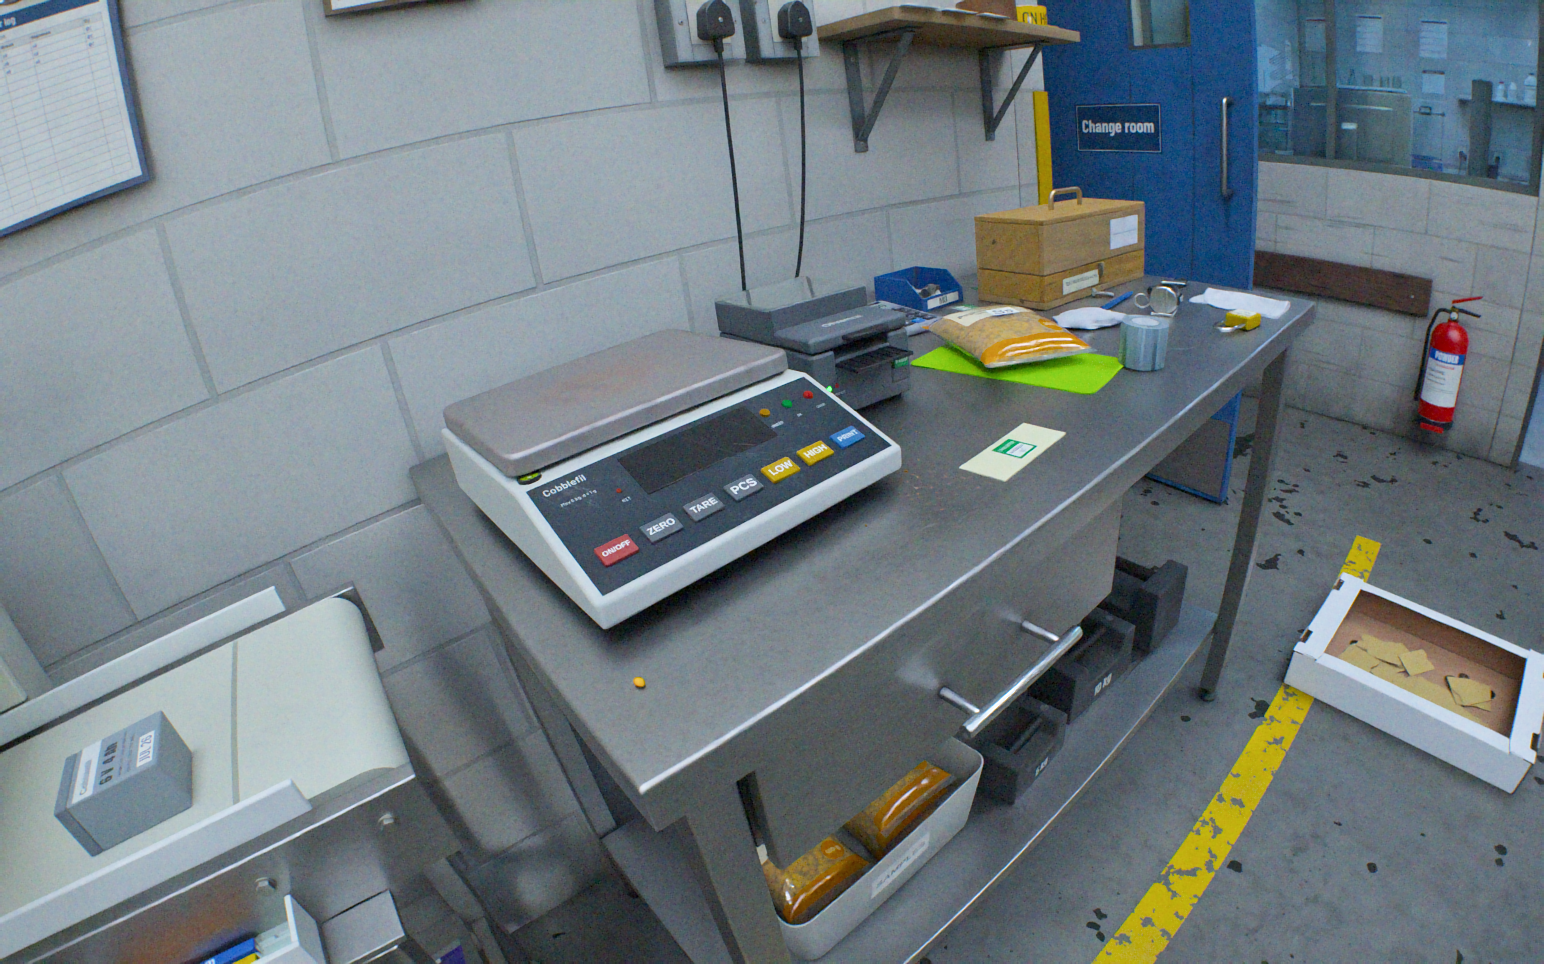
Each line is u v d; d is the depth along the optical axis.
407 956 0.376
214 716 0.451
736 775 0.358
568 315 0.841
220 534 0.633
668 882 0.930
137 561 0.573
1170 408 0.637
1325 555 1.668
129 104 0.442
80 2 0.373
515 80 0.705
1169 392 0.673
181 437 0.582
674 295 0.928
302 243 0.616
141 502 0.566
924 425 0.667
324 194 0.615
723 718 0.358
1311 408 2.475
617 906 1.091
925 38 0.996
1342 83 3.979
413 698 0.837
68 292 0.465
